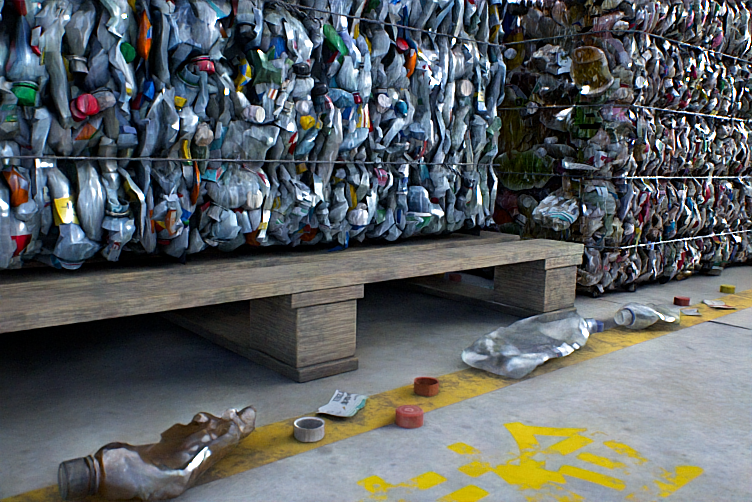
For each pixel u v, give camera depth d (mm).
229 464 638
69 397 799
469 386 872
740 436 736
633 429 748
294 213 990
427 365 957
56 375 874
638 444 708
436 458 663
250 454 660
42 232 784
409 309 1301
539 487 609
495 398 833
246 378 882
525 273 1242
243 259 981
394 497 585
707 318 1289
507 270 1273
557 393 856
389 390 850
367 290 1472
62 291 737
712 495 604
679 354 1044
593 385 890
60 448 663
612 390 873
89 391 820
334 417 758
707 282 1681
